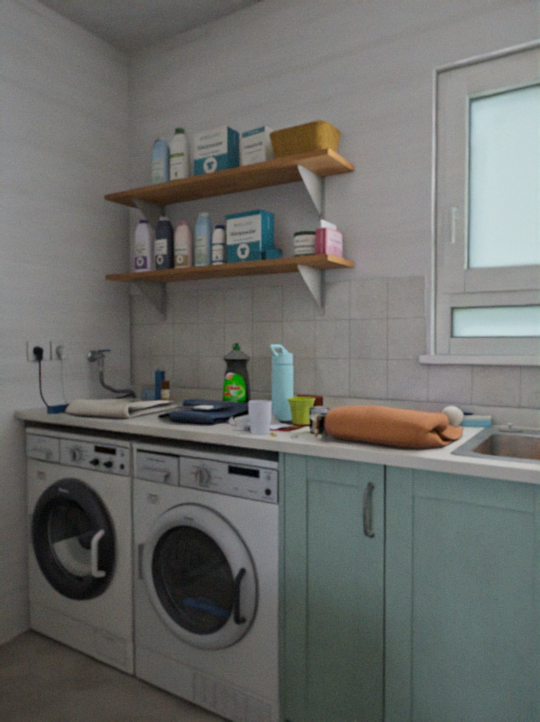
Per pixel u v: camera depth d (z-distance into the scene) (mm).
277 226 2224
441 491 1303
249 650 1630
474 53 1799
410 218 1930
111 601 1949
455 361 1833
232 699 1672
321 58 2096
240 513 1632
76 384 2421
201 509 1684
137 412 1999
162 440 1895
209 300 2413
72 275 2394
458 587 1296
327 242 1890
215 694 1708
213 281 2408
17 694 1827
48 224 2287
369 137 2002
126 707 1761
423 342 1911
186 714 1728
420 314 1913
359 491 1415
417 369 1925
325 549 1483
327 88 2086
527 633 1218
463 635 1293
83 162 2434
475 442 1466
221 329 2382
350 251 2056
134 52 2621
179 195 2355
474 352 1871
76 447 2020
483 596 1266
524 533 1215
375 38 1978
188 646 1759
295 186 2173
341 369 2082
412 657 1361
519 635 1227
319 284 2096
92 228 2483
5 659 2028
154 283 2505
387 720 1393
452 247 1881
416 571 1349
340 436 1477
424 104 1892
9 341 2146
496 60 1806
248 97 2280
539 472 1163
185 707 1761
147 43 2546
